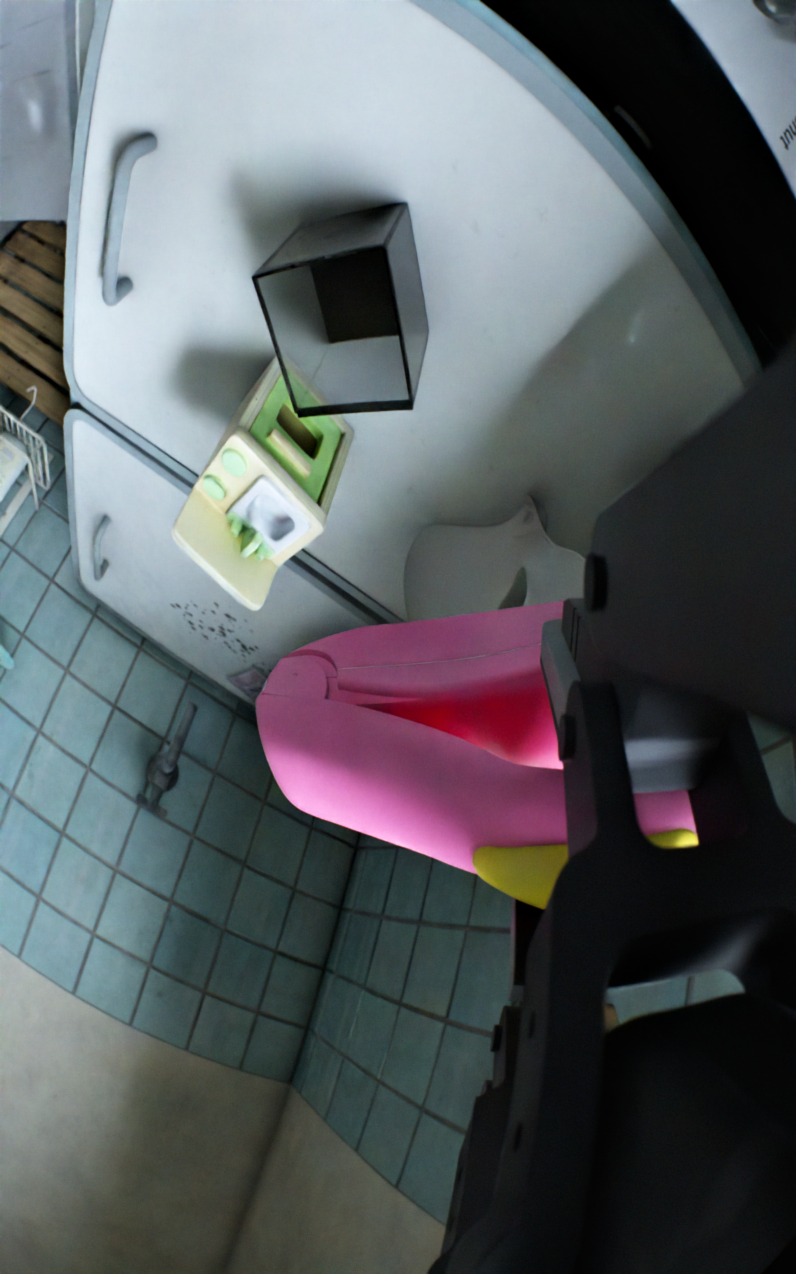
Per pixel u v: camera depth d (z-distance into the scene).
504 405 0.296
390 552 0.441
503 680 0.094
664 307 0.199
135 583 0.684
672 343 0.210
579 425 0.280
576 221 0.195
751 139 0.092
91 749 0.713
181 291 0.320
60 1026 0.501
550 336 0.249
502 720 0.099
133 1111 0.484
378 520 0.418
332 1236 0.308
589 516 0.325
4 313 0.925
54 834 0.630
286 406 0.332
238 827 0.777
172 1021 0.588
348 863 0.836
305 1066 0.609
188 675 0.844
